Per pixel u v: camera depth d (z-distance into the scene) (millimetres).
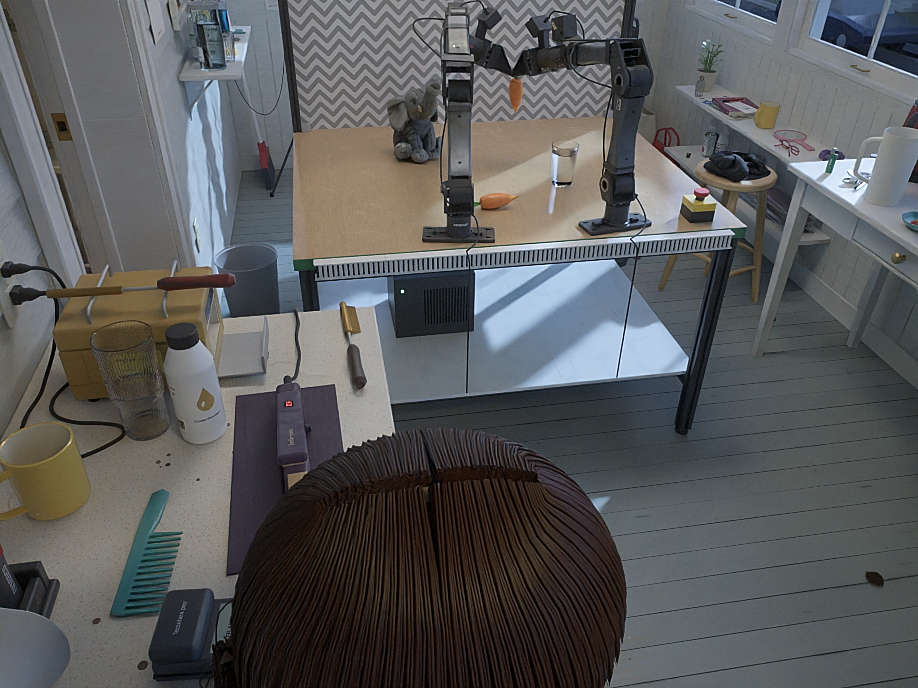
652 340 2479
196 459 1019
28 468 872
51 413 1091
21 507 911
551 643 356
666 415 2519
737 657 1776
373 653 338
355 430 1072
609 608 388
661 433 2442
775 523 2126
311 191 2185
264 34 3963
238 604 395
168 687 748
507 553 359
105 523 923
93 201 2189
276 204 3940
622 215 1963
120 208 2226
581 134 2638
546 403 2566
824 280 3112
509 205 2117
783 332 2957
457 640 340
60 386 1151
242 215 3820
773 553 2036
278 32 3969
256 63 4038
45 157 1272
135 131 2112
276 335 1276
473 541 359
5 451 904
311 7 2432
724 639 1815
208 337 1109
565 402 2572
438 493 373
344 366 1202
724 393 2624
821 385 2670
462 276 2385
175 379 978
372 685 339
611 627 393
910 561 2022
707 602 1902
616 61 1790
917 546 2066
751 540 2073
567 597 363
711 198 2172
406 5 2479
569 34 2021
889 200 2139
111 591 841
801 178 2380
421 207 2099
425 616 342
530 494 383
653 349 2435
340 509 372
